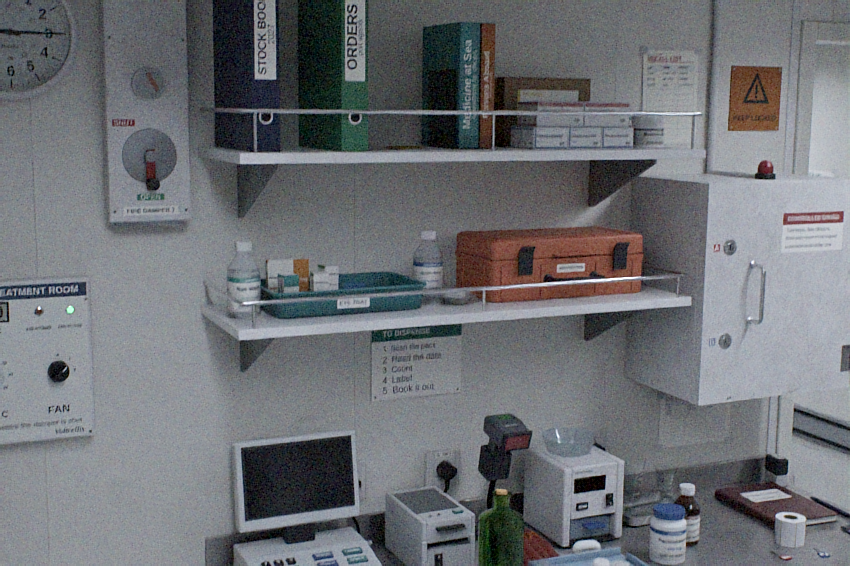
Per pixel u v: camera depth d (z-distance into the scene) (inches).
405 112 79.33
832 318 99.70
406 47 91.13
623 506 103.79
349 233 91.43
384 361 94.18
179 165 83.05
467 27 83.93
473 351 97.73
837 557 93.07
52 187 81.49
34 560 84.83
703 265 93.33
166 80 81.77
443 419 97.49
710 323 94.19
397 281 90.25
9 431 81.37
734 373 96.03
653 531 91.47
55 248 82.19
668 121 102.48
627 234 93.62
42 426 82.28
